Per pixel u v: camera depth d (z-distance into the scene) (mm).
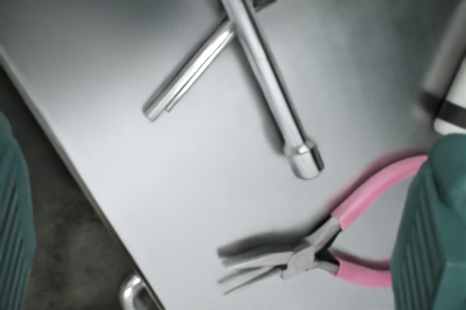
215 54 269
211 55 269
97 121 264
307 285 352
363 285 360
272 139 306
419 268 150
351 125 325
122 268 1397
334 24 299
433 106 347
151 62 265
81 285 1366
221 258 318
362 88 320
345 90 316
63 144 261
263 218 321
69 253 1326
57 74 249
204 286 320
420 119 346
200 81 278
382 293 383
